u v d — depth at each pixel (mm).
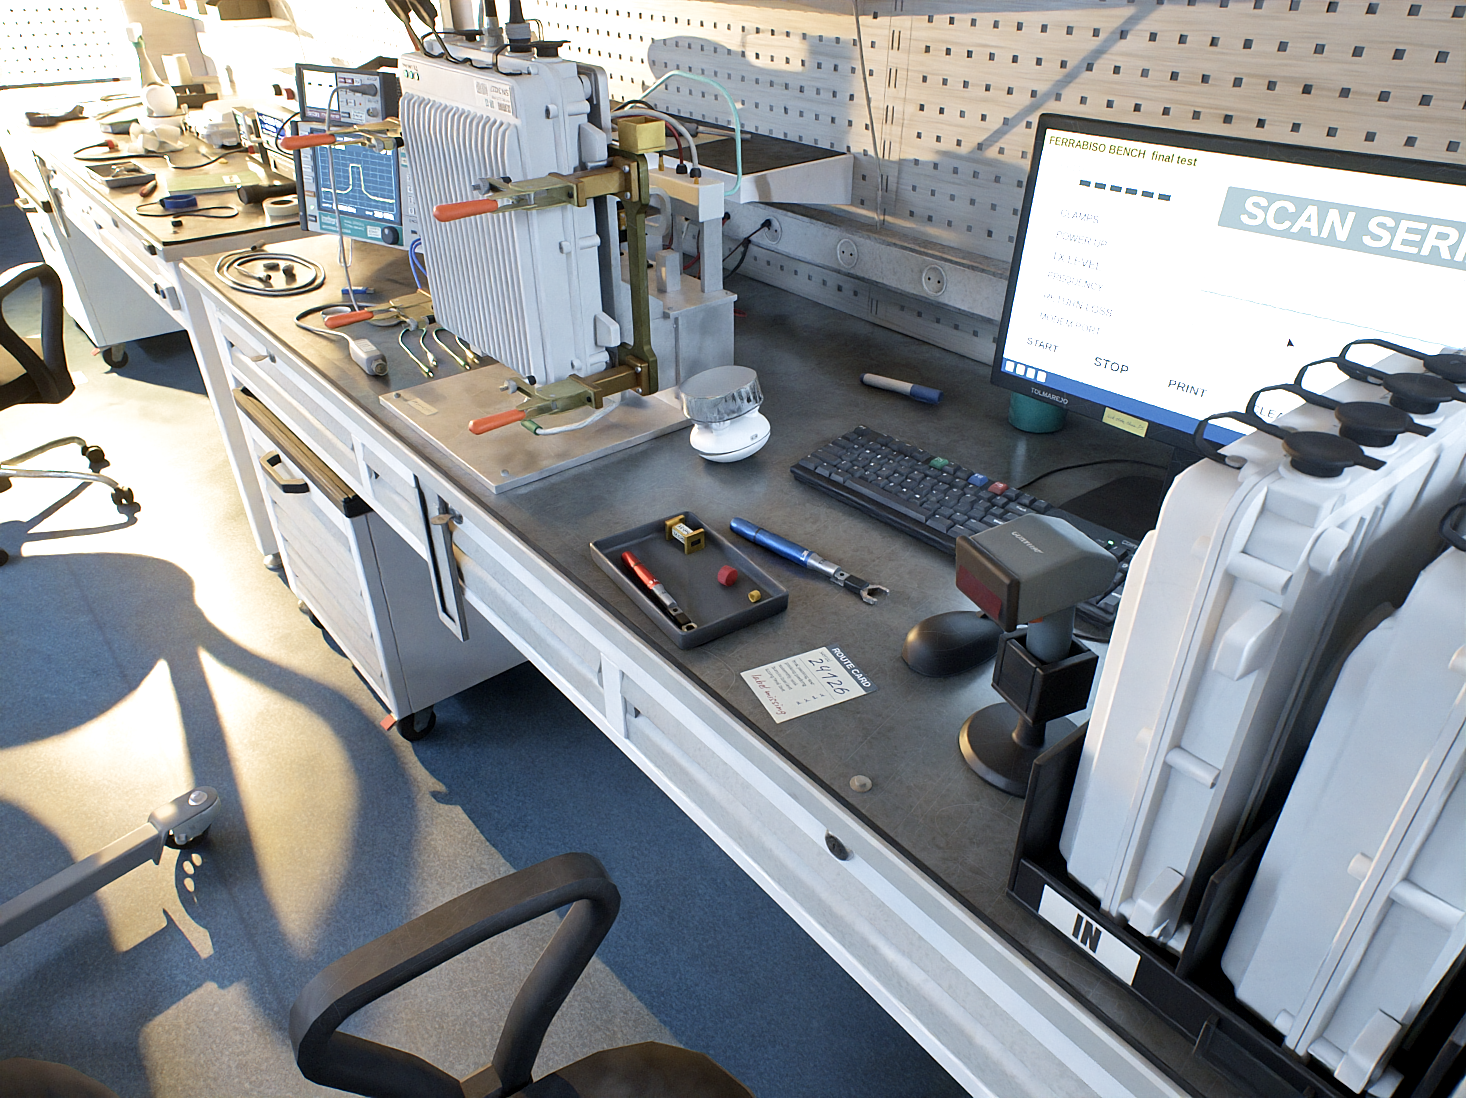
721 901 1734
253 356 1769
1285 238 934
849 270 1651
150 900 1755
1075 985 665
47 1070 650
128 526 2802
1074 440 1330
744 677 927
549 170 1040
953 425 1372
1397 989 533
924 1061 1498
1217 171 958
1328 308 926
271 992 1604
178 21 4263
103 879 1705
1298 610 513
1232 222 962
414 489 1369
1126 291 1059
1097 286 1081
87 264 3523
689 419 1374
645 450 1318
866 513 1177
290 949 1668
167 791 1967
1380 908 513
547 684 2219
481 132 1052
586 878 944
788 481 1244
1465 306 852
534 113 1005
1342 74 1069
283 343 1661
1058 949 688
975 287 1465
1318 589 520
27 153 3320
